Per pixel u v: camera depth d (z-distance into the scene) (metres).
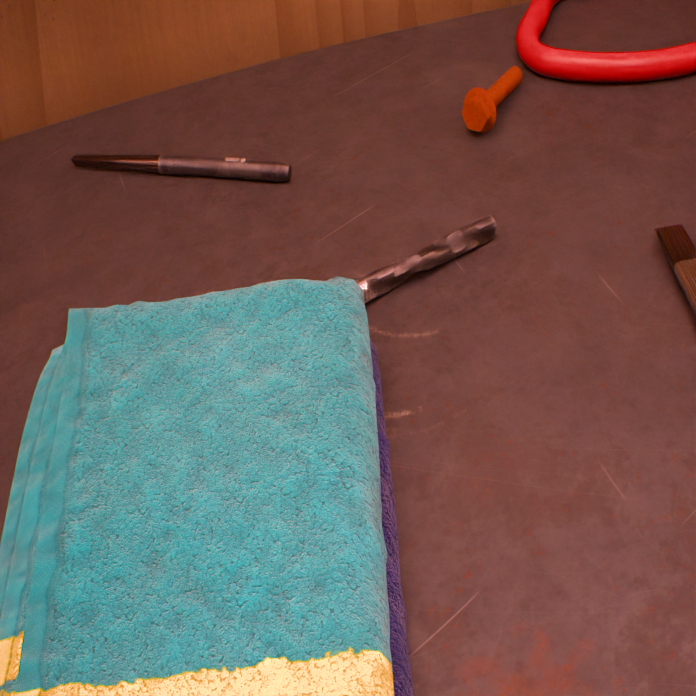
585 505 0.433
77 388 0.448
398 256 0.551
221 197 0.601
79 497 0.405
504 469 0.449
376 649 0.356
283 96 0.673
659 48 0.688
